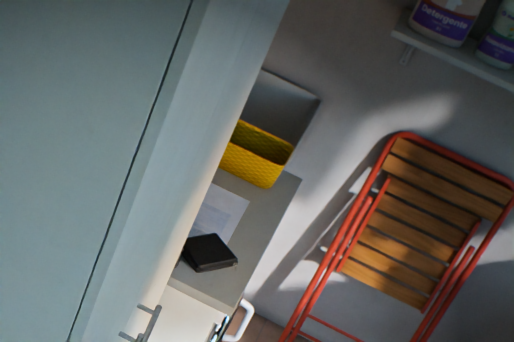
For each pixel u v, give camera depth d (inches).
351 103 126.21
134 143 48.99
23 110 50.35
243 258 97.70
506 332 135.44
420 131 124.85
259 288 146.50
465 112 121.50
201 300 92.99
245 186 106.43
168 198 63.36
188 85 49.24
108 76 47.53
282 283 144.55
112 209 51.60
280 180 109.06
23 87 49.62
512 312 133.51
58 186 52.08
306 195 135.50
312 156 132.09
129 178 50.30
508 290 132.02
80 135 49.90
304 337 148.23
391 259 135.95
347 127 128.12
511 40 110.39
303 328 147.43
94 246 53.33
